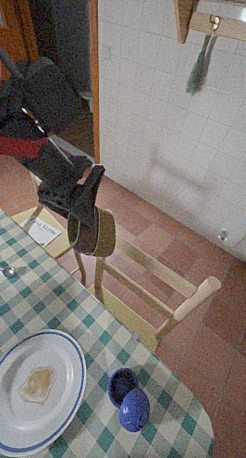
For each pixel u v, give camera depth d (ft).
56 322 1.524
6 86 0.700
